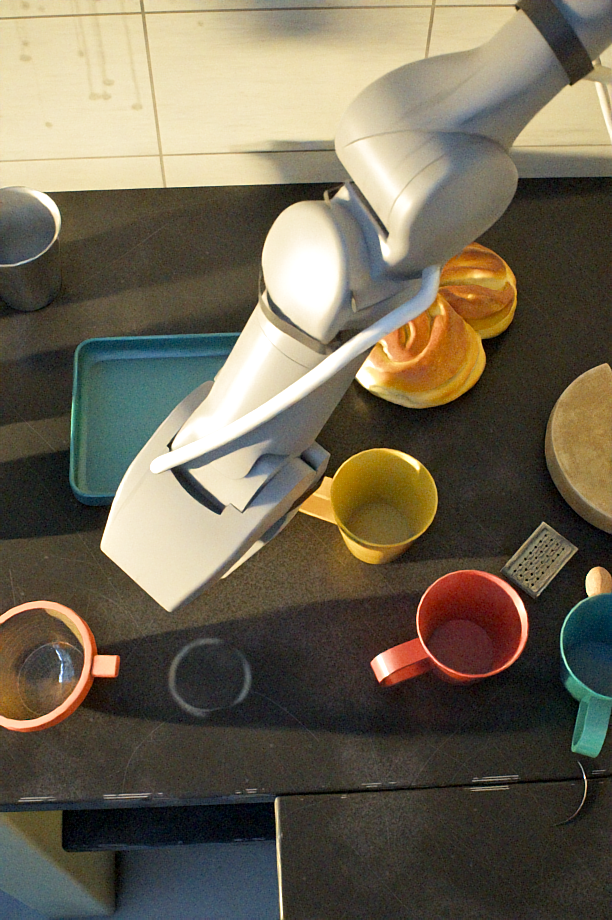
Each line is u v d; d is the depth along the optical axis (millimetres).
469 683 819
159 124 944
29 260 884
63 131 945
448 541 882
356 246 598
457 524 888
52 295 954
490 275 932
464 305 917
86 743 812
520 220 1006
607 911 773
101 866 1469
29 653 831
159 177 1001
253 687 832
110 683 830
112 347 932
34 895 1359
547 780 812
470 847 789
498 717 827
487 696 833
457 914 770
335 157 991
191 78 902
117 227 994
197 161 986
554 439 889
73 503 887
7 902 1576
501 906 773
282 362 647
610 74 635
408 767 811
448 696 832
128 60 882
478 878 780
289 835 790
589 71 557
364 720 824
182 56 881
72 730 816
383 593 863
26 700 819
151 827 1212
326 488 840
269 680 834
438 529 885
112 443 905
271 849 1616
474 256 945
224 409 683
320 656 842
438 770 810
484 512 892
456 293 917
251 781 804
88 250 983
